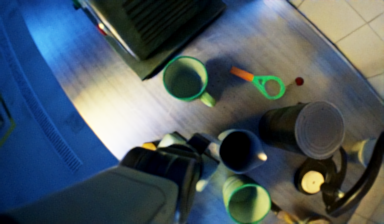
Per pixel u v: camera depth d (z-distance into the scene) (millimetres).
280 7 549
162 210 111
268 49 547
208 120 476
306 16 549
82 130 1137
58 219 59
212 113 482
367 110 548
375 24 392
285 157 477
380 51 429
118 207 87
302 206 448
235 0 574
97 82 457
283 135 346
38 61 1191
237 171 359
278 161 472
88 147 1116
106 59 475
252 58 533
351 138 516
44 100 1133
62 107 1149
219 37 535
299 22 537
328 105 317
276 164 470
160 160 175
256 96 508
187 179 162
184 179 160
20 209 51
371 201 478
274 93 517
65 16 485
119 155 421
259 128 483
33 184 955
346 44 506
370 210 454
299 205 447
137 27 329
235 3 571
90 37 483
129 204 94
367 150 453
